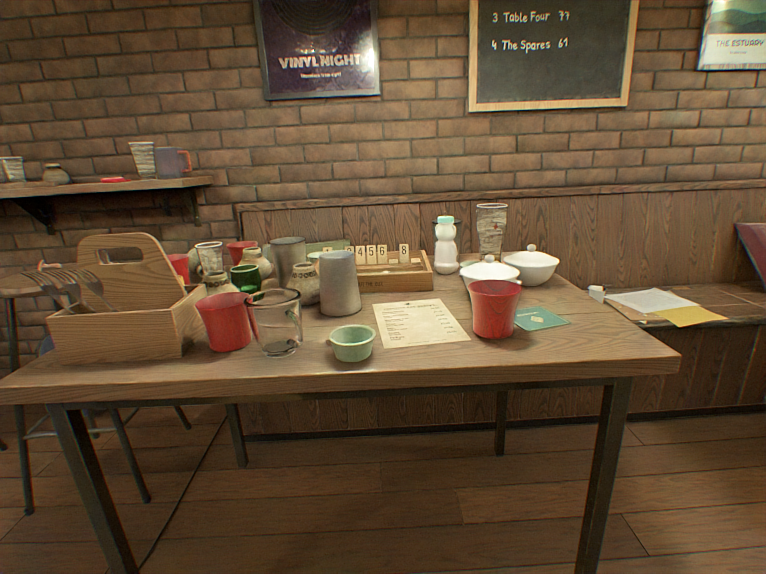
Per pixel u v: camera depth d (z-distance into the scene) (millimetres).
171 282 661
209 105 1553
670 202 1663
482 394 1457
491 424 1536
